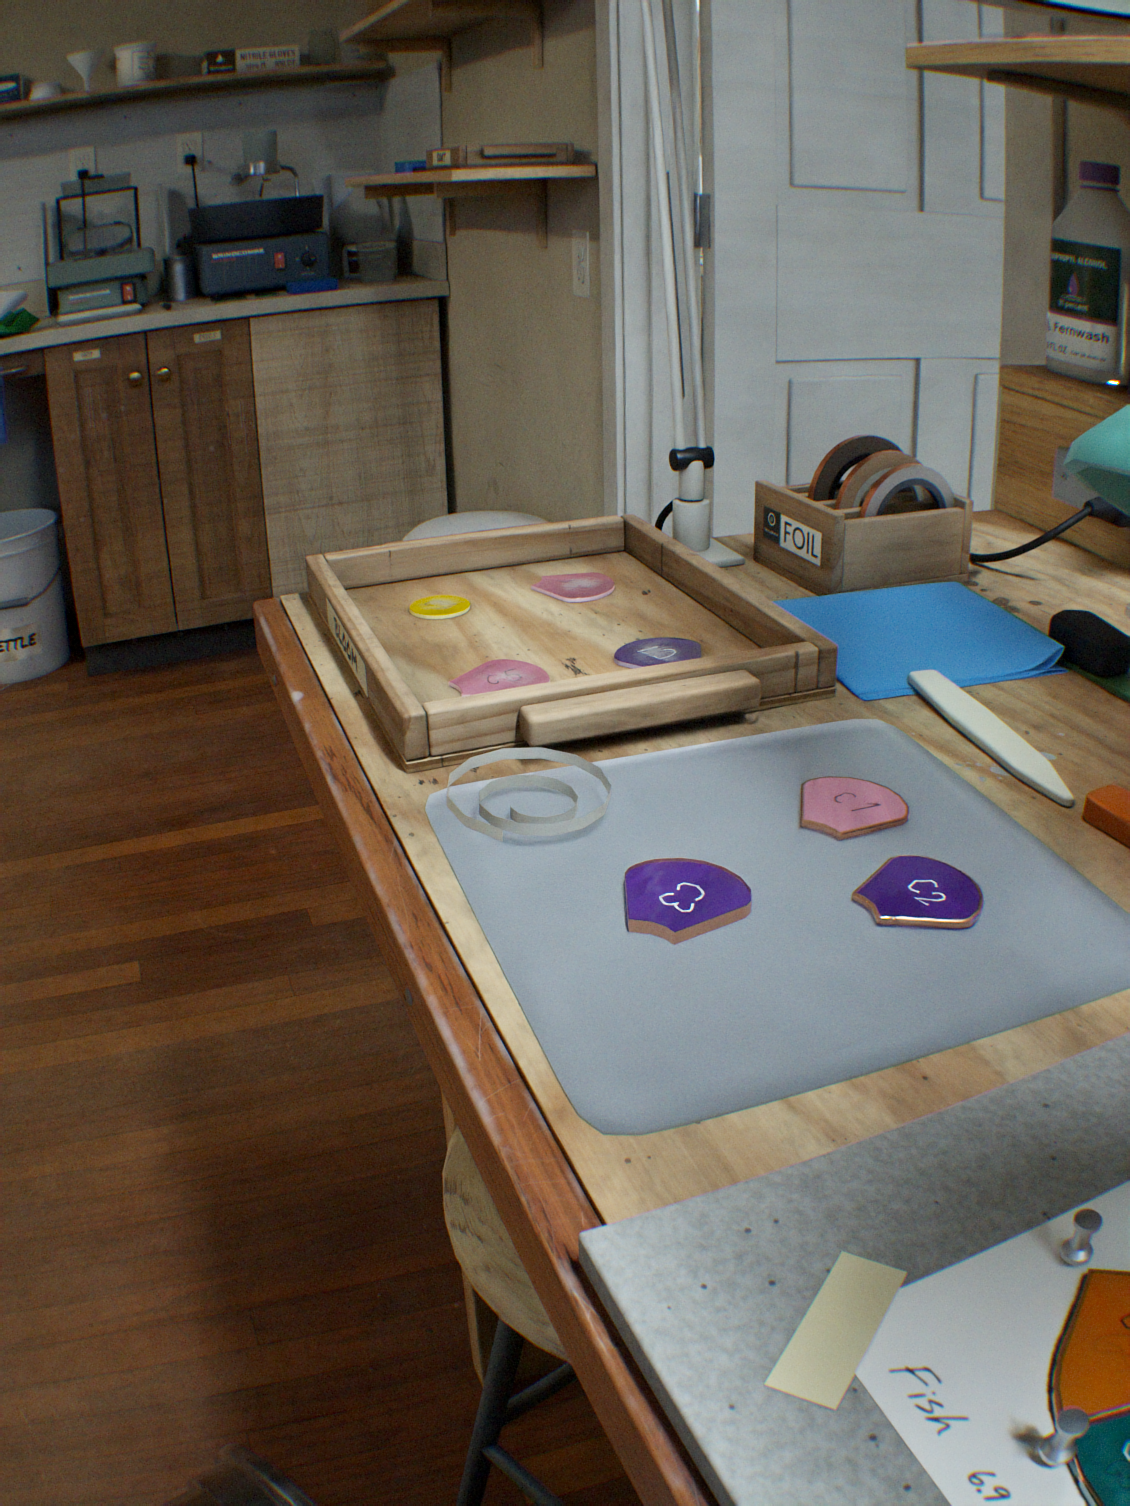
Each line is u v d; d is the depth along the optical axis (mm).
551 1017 427
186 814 2309
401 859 525
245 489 2804
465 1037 420
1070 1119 351
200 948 1920
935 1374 272
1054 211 945
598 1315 312
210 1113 1579
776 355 1937
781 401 1986
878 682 673
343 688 686
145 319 2535
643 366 1922
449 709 587
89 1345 1216
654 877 497
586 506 2187
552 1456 1113
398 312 2750
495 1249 693
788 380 1974
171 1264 1337
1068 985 429
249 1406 1160
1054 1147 341
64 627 3004
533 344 2291
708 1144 371
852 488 805
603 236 1854
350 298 2677
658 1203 349
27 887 2079
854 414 2034
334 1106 1597
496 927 477
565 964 454
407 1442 1127
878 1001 428
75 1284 1297
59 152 2812
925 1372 273
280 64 2795
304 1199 1444
